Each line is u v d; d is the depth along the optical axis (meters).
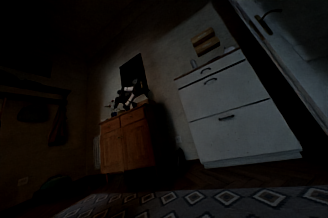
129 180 1.207
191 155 1.232
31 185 1.490
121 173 1.638
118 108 1.984
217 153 0.889
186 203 0.564
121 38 2.390
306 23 0.785
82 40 2.588
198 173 0.900
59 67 2.327
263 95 0.821
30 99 1.716
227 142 0.871
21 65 1.824
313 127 0.847
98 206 0.791
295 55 0.696
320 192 0.417
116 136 1.332
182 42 1.594
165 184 0.863
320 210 0.353
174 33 1.700
